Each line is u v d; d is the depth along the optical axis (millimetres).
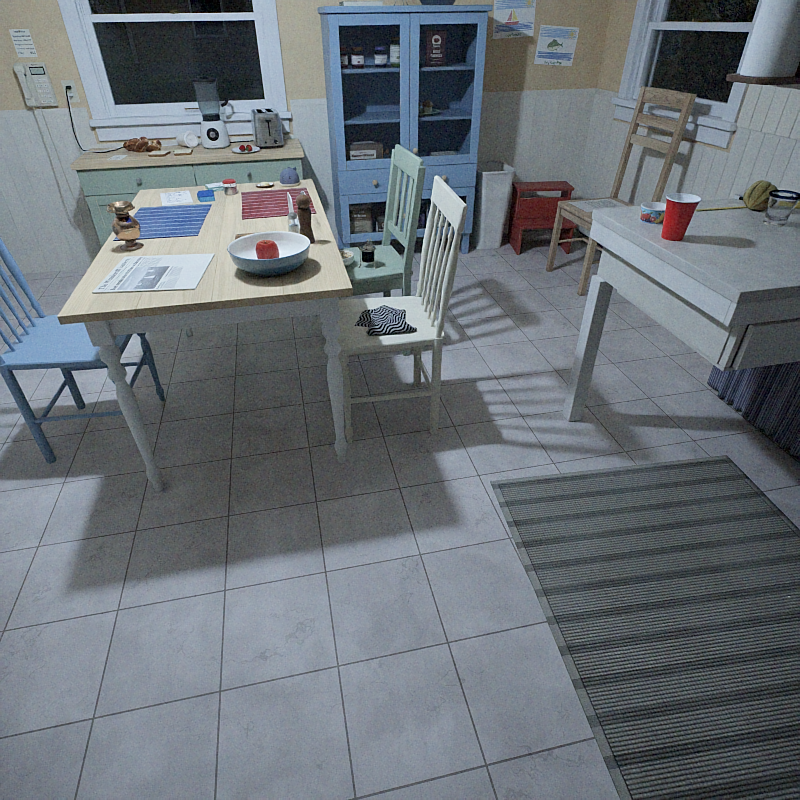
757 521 1814
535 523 1817
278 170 3233
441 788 1202
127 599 1602
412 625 1524
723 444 2149
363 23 2956
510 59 3566
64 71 3112
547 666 1425
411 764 1241
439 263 1954
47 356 1885
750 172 2645
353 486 1978
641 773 1216
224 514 1873
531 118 3802
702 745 1261
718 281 1348
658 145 3031
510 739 1282
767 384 2137
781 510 1862
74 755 1264
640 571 1656
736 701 1341
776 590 1597
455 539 1773
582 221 3174
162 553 1739
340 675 1411
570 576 1644
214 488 1977
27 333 2013
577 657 1437
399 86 3500
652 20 3248
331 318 1704
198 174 3154
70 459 2116
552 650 1460
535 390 2472
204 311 1624
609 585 1617
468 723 1312
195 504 1913
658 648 1455
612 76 3595
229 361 2709
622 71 3489
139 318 1594
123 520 1855
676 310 1579
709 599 1575
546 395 2438
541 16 3462
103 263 1788
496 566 1685
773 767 1223
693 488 1943
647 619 1525
